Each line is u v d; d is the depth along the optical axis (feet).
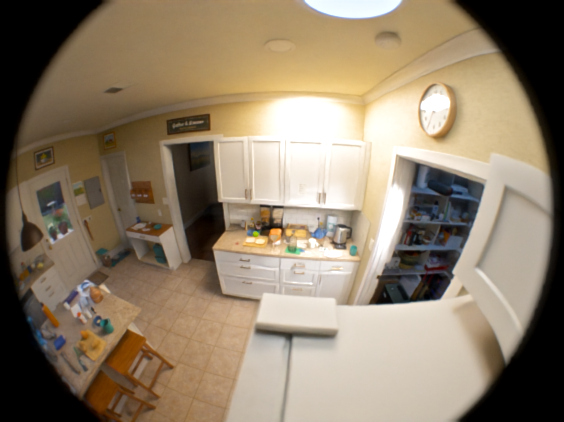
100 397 1.408
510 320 0.335
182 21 1.474
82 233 7.255
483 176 1.356
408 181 3.939
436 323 0.912
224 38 2.187
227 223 8.525
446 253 7.660
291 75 4.199
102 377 2.019
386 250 4.705
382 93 4.179
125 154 7.859
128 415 2.032
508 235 0.537
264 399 0.631
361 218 6.316
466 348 0.626
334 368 0.776
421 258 7.334
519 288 0.358
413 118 2.929
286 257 6.352
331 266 6.300
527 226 0.378
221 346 5.582
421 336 0.855
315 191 6.372
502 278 0.529
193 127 6.954
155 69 2.831
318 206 6.545
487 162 1.292
